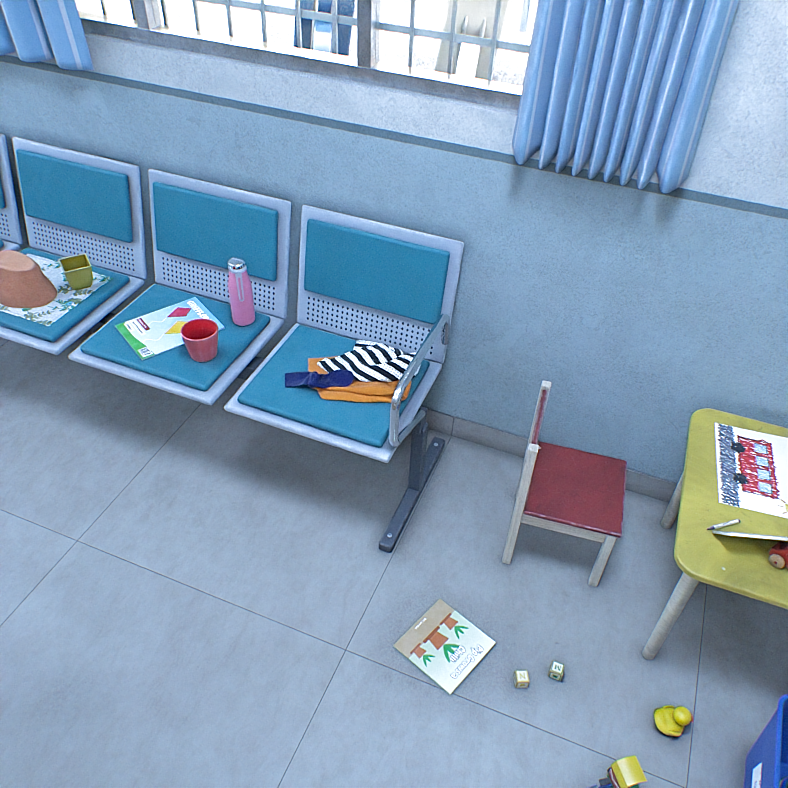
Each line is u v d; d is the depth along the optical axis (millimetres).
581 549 2233
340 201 2145
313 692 1874
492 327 2220
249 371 2273
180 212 2301
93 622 2000
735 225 1750
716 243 1795
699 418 2012
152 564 2144
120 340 2217
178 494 2342
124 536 2215
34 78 2300
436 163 1950
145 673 1898
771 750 1599
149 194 2421
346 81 1924
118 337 2227
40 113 2382
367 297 2191
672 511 2244
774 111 1568
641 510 2354
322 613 2043
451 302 2120
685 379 2072
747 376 1991
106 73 2181
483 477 2438
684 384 2084
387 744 1784
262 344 2270
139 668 1907
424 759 1761
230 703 1847
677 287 1907
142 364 2137
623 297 1986
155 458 2454
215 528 2248
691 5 1397
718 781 1745
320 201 2173
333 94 1940
